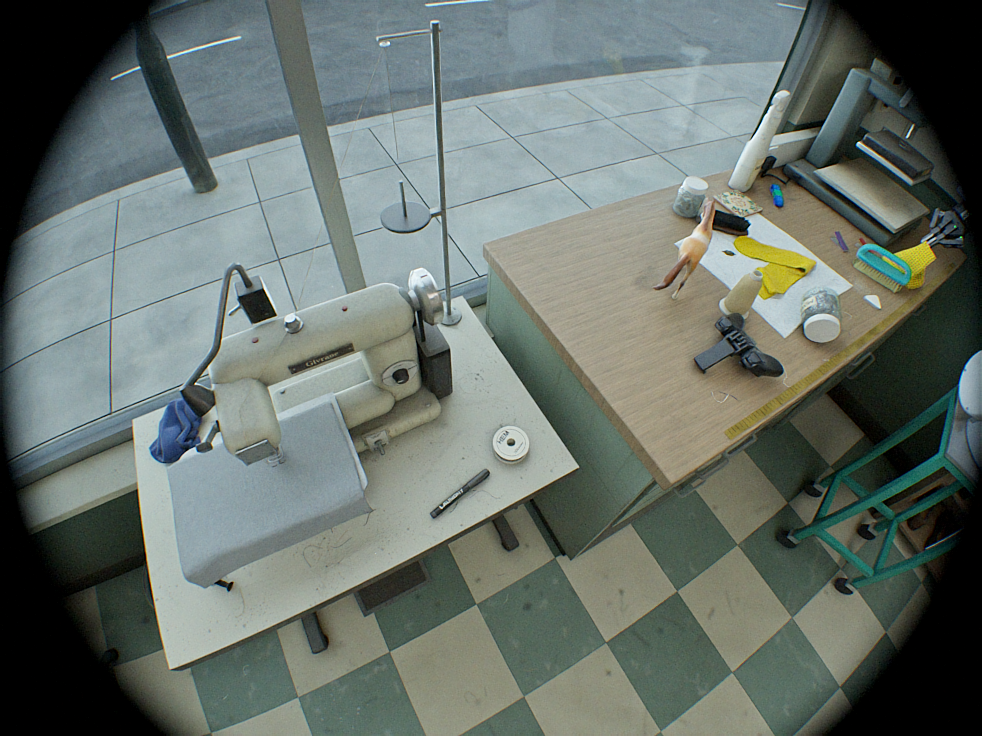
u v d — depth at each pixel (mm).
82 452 910
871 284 1013
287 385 871
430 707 1180
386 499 792
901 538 1503
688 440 735
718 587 1409
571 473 852
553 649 1289
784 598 1385
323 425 742
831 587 1403
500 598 1372
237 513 646
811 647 1286
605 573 1430
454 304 1082
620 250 1019
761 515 1561
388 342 713
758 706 1187
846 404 1823
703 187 1053
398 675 1226
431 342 795
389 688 1203
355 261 939
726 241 1065
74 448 896
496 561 1439
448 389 896
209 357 579
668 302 927
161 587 671
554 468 843
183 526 626
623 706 1198
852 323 925
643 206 1131
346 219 851
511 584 1399
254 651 1229
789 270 1010
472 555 1447
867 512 1570
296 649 1245
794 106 1288
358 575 713
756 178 1267
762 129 1082
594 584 1408
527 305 920
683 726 1162
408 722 1153
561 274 961
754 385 810
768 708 1181
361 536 751
